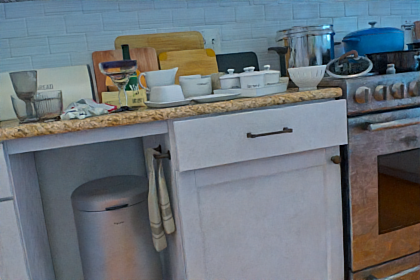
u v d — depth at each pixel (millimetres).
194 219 1269
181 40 1779
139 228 1419
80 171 1738
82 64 1696
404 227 1494
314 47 1652
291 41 1679
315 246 1432
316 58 1660
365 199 1419
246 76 1319
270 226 1365
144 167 1820
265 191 1342
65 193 1731
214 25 1847
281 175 1352
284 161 1340
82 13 1672
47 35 1642
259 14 1906
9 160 1107
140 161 1811
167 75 1535
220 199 1296
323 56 1666
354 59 1430
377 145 1404
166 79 1534
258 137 1249
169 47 1762
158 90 1264
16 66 1621
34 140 1119
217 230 1307
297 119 1282
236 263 1344
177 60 1747
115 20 1713
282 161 1337
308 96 1315
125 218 1383
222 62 1865
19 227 1133
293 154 1347
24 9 1601
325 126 1317
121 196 1372
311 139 1307
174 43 1769
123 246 1393
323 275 1460
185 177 1241
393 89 1386
